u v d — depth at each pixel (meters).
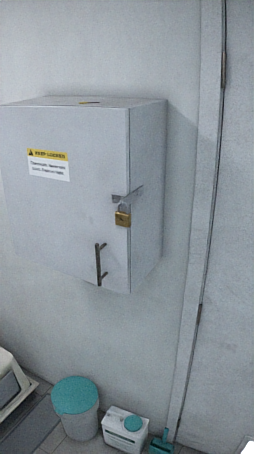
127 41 0.865
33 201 0.978
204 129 0.857
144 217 0.916
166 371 1.365
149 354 1.371
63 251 1.001
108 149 0.769
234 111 0.808
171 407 1.446
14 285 1.694
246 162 0.849
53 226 0.977
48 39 0.985
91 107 0.746
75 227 0.931
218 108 0.813
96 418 1.626
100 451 1.574
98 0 0.845
